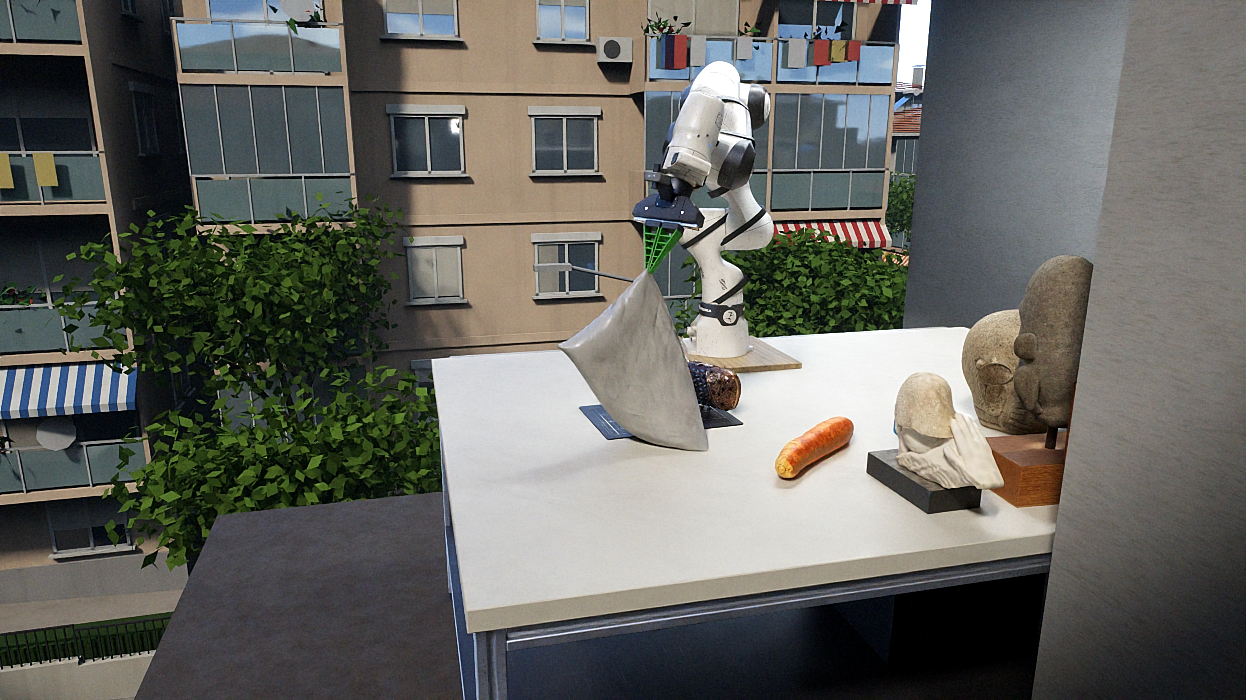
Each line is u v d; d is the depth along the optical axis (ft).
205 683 6.695
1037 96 9.323
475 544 4.027
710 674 5.557
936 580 4.083
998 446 4.653
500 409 6.058
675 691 5.385
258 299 44.102
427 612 7.705
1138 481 3.349
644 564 3.837
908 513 4.363
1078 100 8.776
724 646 5.865
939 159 11.054
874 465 4.805
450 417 5.882
